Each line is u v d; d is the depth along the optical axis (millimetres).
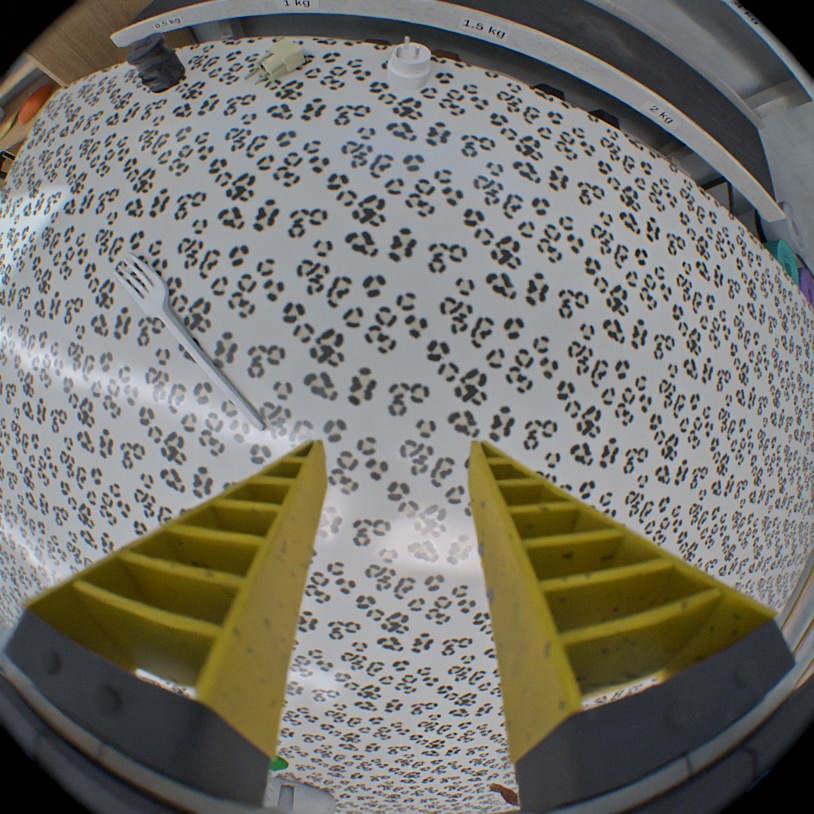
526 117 306
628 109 678
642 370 347
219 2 248
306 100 287
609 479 357
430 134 303
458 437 337
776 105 230
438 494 342
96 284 289
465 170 310
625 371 345
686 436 362
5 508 298
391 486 337
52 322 286
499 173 313
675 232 334
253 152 290
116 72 241
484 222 317
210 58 263
